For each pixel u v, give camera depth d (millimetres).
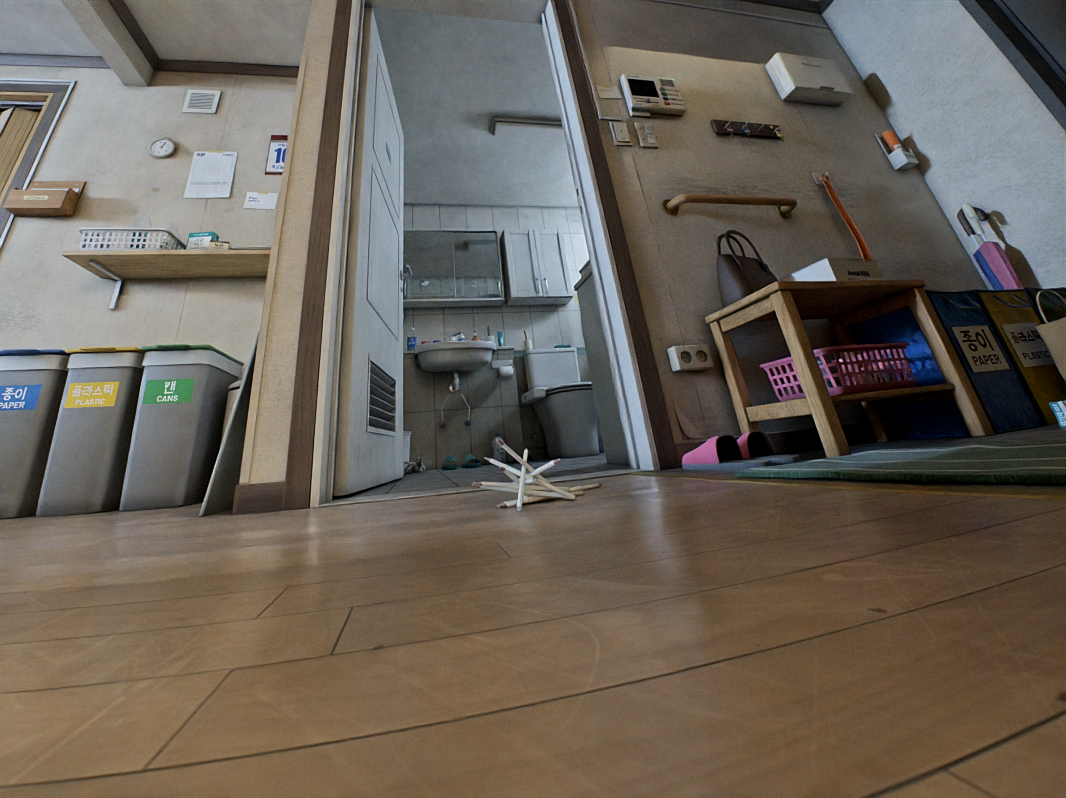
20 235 1782
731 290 1204
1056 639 140
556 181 3679
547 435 2986
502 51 2421
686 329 1290
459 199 3814
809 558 272
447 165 3350
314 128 1368
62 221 1839
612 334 1314
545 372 3199
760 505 475
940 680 130
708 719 129
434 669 178
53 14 1959
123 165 2001
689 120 1696
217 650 212
